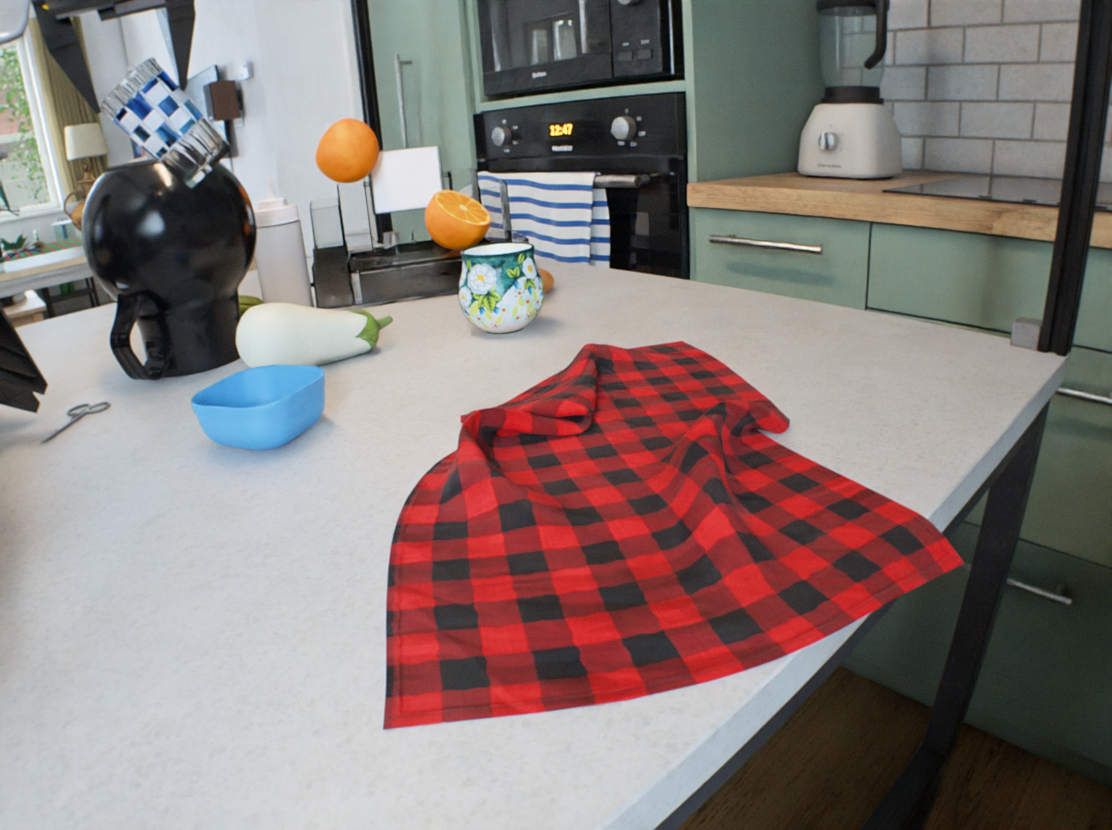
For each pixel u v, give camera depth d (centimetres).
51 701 28.7
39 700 28.8
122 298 69.8
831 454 47.5
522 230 140.7
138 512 45.9
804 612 32.2
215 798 24.1
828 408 55.0
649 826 25.1
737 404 48.6
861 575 34.4
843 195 95.4
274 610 35.2
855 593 33.2
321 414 57.7
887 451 47.2
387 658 31.4
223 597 36.4
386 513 44.2
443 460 50.6
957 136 131.0
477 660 31.0
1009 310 84.7
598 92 125.6
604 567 37.2
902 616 111.2
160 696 29.2
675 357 68.6
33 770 25.0
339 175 99.5
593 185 123.5
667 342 73.7
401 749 26.4
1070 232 59.5
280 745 26.6
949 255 88.5
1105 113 54.7
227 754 26.1
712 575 35.0
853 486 42.9
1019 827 93.4
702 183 114.5
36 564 40.0
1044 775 101.2
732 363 66.4
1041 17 111.4
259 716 28.1
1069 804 95.3
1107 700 88.0
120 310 69.8
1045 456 86.6
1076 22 107.7
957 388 57.1
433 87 156.6
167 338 73.9
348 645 32.5
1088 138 55.2
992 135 125.7
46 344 99.2
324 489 47.8
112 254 66.3
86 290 544.1
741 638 31.0
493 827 22.9
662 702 28.0
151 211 65.6
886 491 42.2
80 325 110.0
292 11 184.4
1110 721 88.3
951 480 42.7
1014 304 84.0
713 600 33.7
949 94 129.0
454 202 103.2
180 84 57.0
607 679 29.4
